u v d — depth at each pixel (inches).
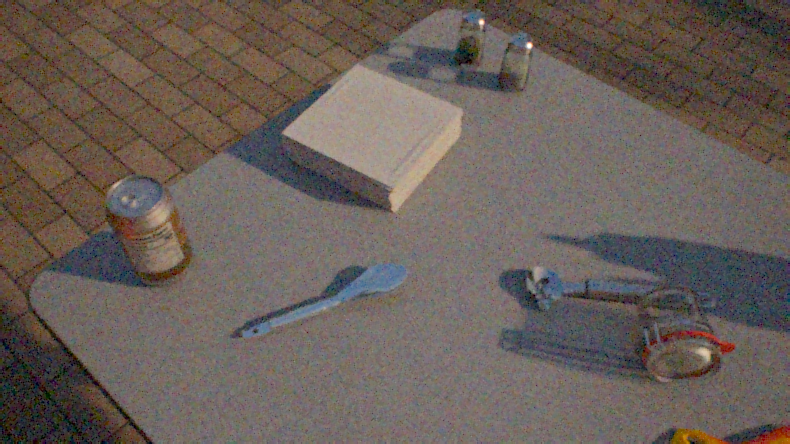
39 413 54.05
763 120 79.33
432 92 36.30
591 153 33.59
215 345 26.18
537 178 32.39
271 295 27.73
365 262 28.93
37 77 81.01
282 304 27.46
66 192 69.30
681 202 31.63
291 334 26.58
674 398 25.24
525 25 90.48
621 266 29.13
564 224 30.58
